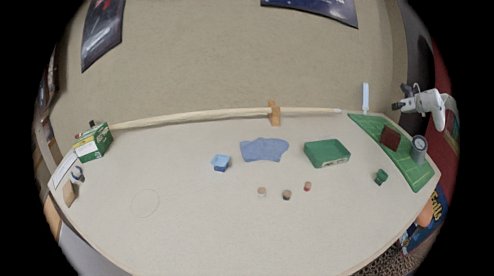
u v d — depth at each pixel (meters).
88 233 0.099
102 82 0.402
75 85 0.339
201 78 0.473
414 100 0.221
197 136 0.400
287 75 0.478
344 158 0.264
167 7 0.295
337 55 0.421
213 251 0.149
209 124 0.460
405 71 0.303
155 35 0.355
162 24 0.335
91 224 0.122
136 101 0.490
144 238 0.147
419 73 0.259
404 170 0.203
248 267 0.130
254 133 0.399
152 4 0.267
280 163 0.294
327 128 0.409
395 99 0.447
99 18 0.174
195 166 0.296
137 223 0.168
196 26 0.364
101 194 0.198
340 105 0.540
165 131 0.441
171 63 0.430
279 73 0.475
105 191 0.209
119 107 0.491
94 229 0.117
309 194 0.222
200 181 0.260
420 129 0.482
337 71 0.459
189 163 0.304
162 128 0.462
